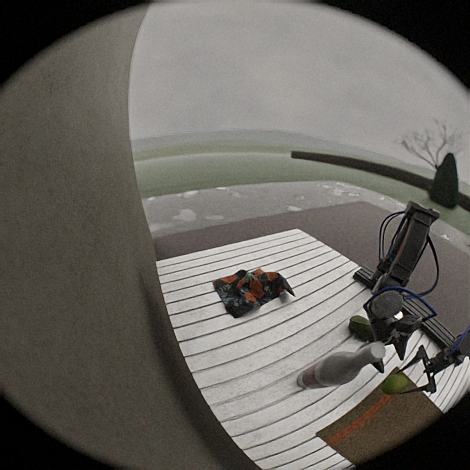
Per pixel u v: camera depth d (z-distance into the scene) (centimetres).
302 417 18.9
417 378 16.0
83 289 21.6
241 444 12.7
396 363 25.2
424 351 15.9
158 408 18.0
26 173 10.2
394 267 29.7
